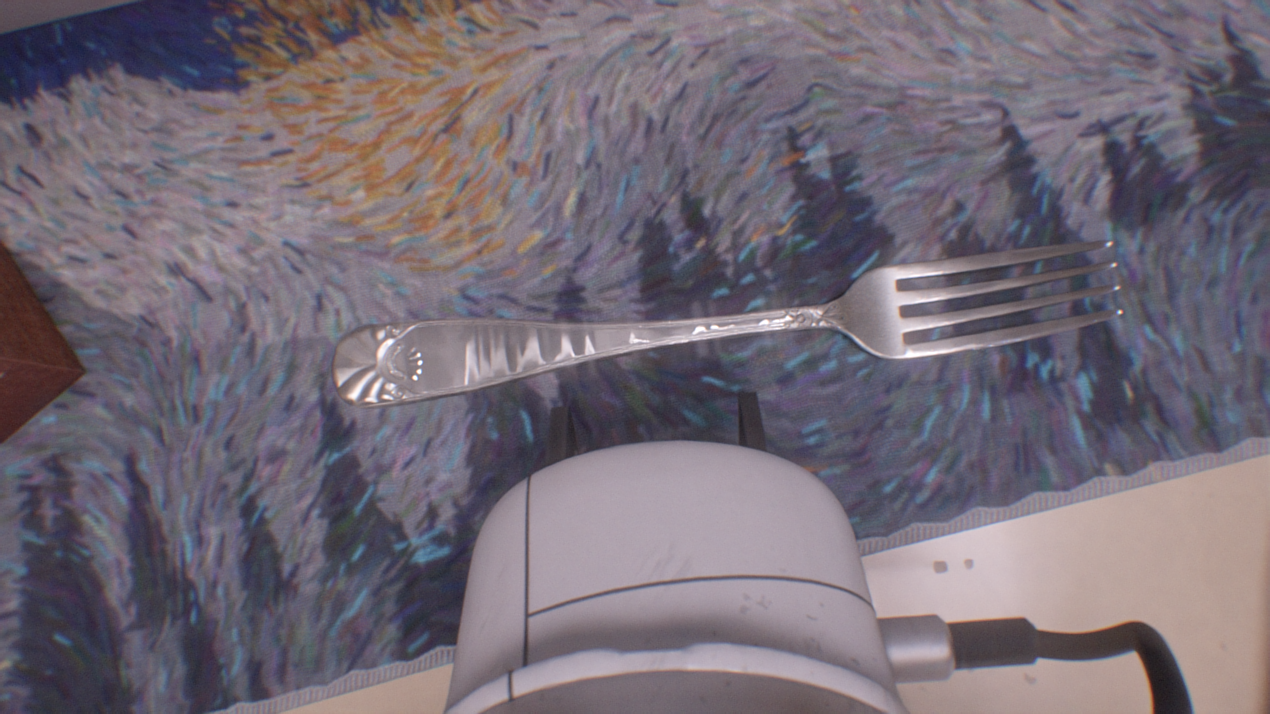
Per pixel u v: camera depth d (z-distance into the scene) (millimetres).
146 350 233
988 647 137
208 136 240
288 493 224
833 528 146
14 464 233
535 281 226
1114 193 216
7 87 249
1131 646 137
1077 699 201
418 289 229
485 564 146
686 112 229
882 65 226
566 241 227
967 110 222
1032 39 223
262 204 236
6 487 232
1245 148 214
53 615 226
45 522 230
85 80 247
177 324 230
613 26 234
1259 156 214
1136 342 210
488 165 232
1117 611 203
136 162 240
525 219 229
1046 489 208
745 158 226
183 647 221
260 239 235
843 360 216
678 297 222
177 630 222
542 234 228
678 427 218
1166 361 209
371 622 218
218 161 239
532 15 237
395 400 223
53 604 226
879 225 220
